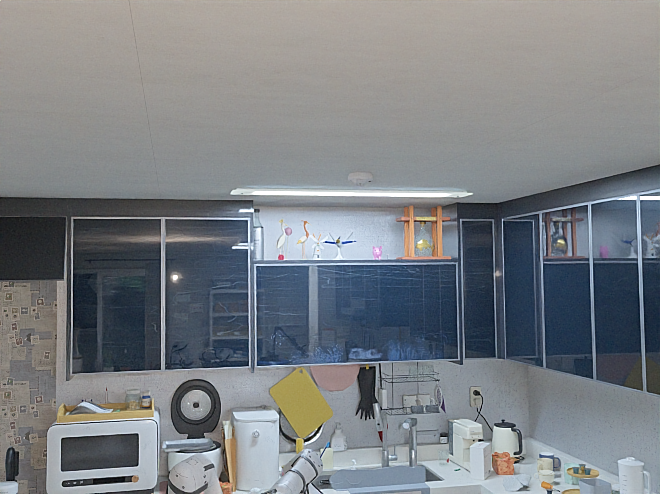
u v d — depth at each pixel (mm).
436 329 4142
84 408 3704
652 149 2520
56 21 1213
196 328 3859
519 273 3987
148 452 3624
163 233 3845
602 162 2792
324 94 1703
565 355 3526
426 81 1602
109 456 3933
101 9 1160
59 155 2494
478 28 1266
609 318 3173
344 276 4043
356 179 3044
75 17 1195
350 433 4353
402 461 4350
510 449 4287
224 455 4191
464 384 4521
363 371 4340
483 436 4531
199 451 3802
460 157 2627
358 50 1378
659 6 1181
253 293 3930
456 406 4503
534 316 3824
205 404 4094
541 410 4447
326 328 4007
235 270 3917
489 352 4203
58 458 3539
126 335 3782
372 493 3752
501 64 1483
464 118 1981
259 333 3928
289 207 4340
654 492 3422
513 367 4595
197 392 4089
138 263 3812
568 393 4145
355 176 2957
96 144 2299
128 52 1377
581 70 1536
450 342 4156
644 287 2940
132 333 3789
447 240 4347
